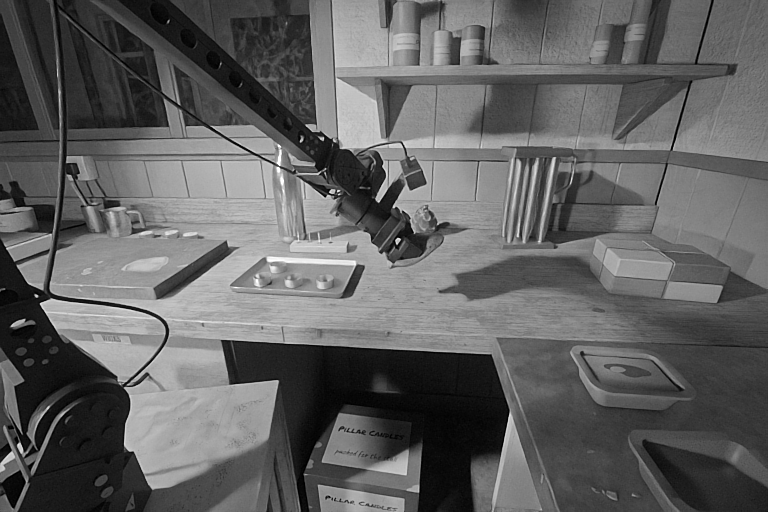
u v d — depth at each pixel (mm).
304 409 1166
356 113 1042
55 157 1183
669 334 556
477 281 751
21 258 871
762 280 718
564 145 1021
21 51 1101
